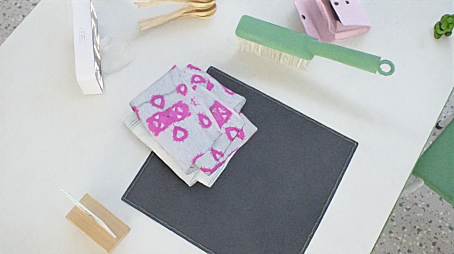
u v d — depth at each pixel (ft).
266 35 3.289
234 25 3.576
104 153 3.234
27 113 3.335
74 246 3.023
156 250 3.013
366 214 3.089
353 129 3.290
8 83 3.415
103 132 3.286
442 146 4.179
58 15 3.609
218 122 3.220
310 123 3.302
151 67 3.456
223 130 3.208
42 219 3.082
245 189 3.144
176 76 3.351
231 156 3.216
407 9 3.621
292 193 3.134
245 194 3.132
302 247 3.015
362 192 3.138
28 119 3.320
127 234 3.048
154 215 3.086
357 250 3.011
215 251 3.008
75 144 3.256
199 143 3.131
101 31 3.560
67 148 3.246
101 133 3.283
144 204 3.111
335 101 3.362
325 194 3.131
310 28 3.478
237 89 3.390
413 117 3.319
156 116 3.201
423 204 5.260
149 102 3.250
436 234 5.148
